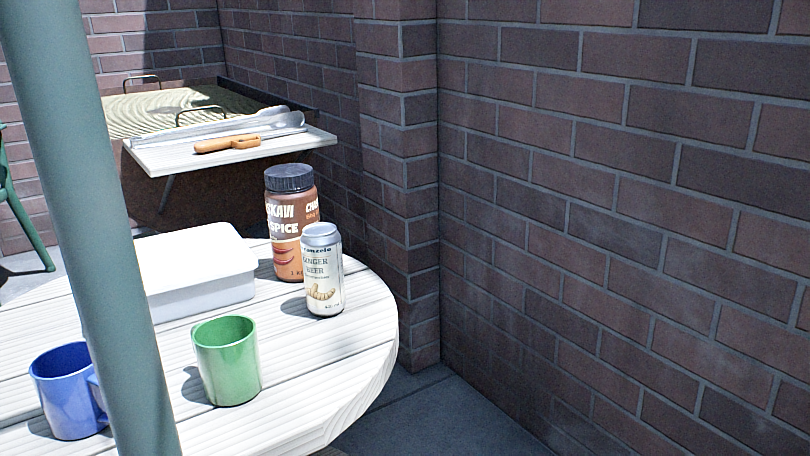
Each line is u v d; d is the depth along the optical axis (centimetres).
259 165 155.4
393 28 144.2
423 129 155.2
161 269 100.8
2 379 85.4
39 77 36.3
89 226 40.3
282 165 108.7
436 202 165.4
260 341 92.2
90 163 39.2
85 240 40.6
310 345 90.8
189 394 80.6
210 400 78.2
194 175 146.9
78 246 40.6
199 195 149.1
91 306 42.5
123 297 43.2
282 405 78.2
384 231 173.6
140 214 142.7
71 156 38.4
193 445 71.9
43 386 69.4
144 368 45.8
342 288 97.7
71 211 39.6
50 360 74.8
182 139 129.8
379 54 152.5
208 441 72.4
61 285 112.1
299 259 107.9
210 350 74.2
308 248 93.0
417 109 152.2
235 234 113.1
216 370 75.4
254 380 78.7
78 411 71.5
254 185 156.4
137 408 46.3
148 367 46.0
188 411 77.4
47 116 37.2
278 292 106.8
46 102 36.9
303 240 93.5
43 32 35.5
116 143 134.9
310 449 75.5
